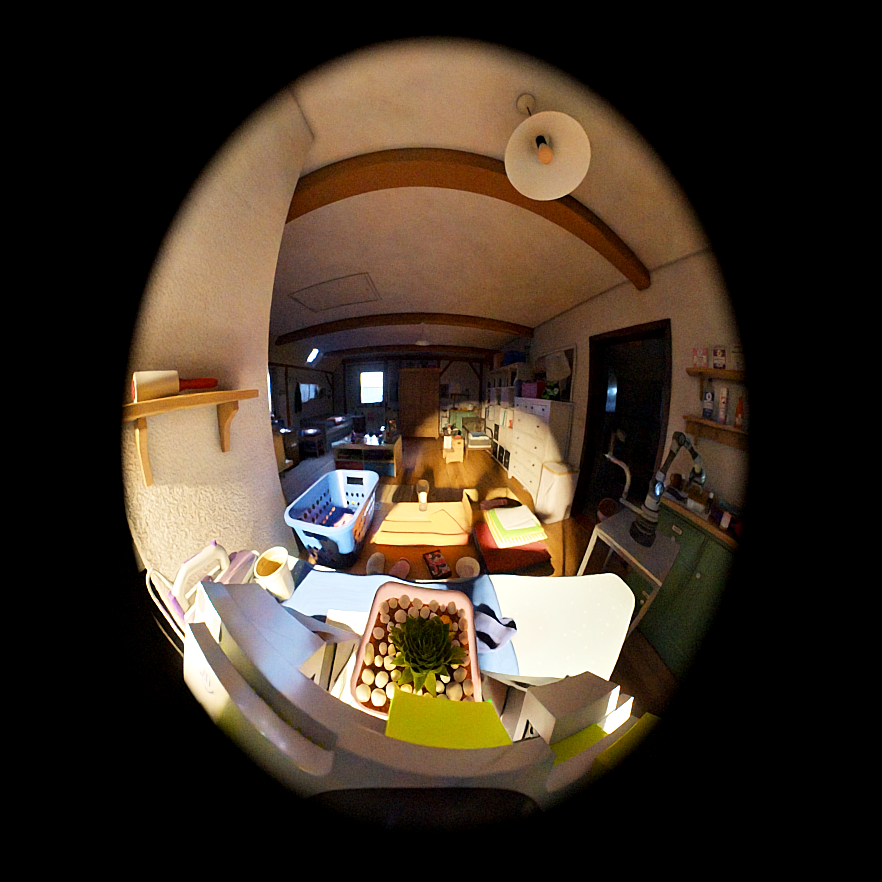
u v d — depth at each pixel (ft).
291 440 9.720
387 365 19.175
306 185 1.291
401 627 0.287
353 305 7.139
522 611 0.927
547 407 6.441
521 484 9.384
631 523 2.016
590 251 2.585
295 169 0.765
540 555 1.748
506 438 11.122
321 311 6.877
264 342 1.311
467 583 1.212
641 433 7.826
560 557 4.341
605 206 1.272
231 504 0.907
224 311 0.686
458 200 2.478
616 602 0.677
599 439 8.745
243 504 1.066
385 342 14.055
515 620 0.878
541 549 1.848
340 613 0.869
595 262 2.825
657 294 1.725
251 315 1.036
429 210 2.780
